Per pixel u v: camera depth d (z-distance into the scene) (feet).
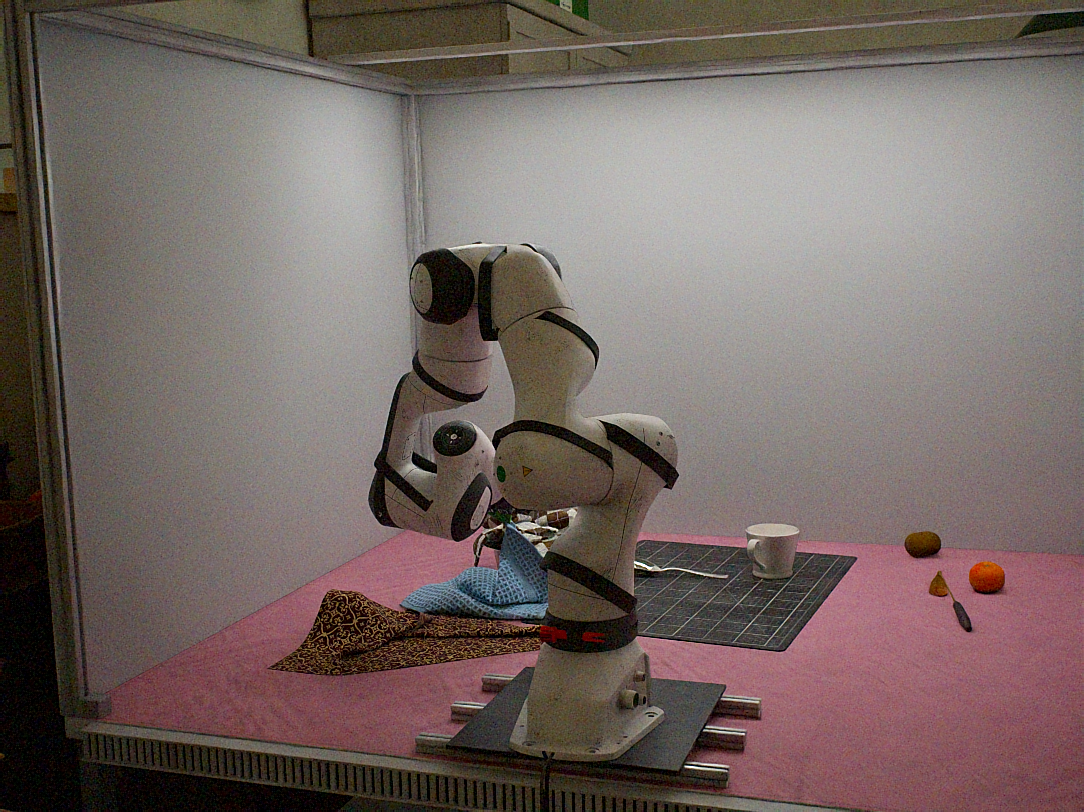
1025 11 6.734
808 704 5.743
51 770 6.470
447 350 6.070
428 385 6.162
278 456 7.590
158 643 6.514
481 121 9.004
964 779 4.934
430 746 5.311
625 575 5.282
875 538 8.540
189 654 6.662
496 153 9.002
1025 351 8.071
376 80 8.534
